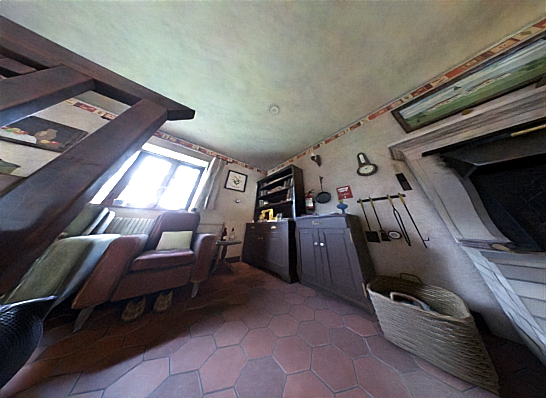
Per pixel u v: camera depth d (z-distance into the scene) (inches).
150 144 65.64
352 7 30.75
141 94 9.39
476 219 28.20
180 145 71.67
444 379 16.68
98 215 37.74
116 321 26.43
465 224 29.24
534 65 30.30
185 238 43.78
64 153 5.52
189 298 35.30
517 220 20.29
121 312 29.23
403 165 43.00
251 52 38.76
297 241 51.58
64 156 5.46
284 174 86.84
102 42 36.95
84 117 53.15
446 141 31.68
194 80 46.26
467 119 28.87
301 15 31.96
